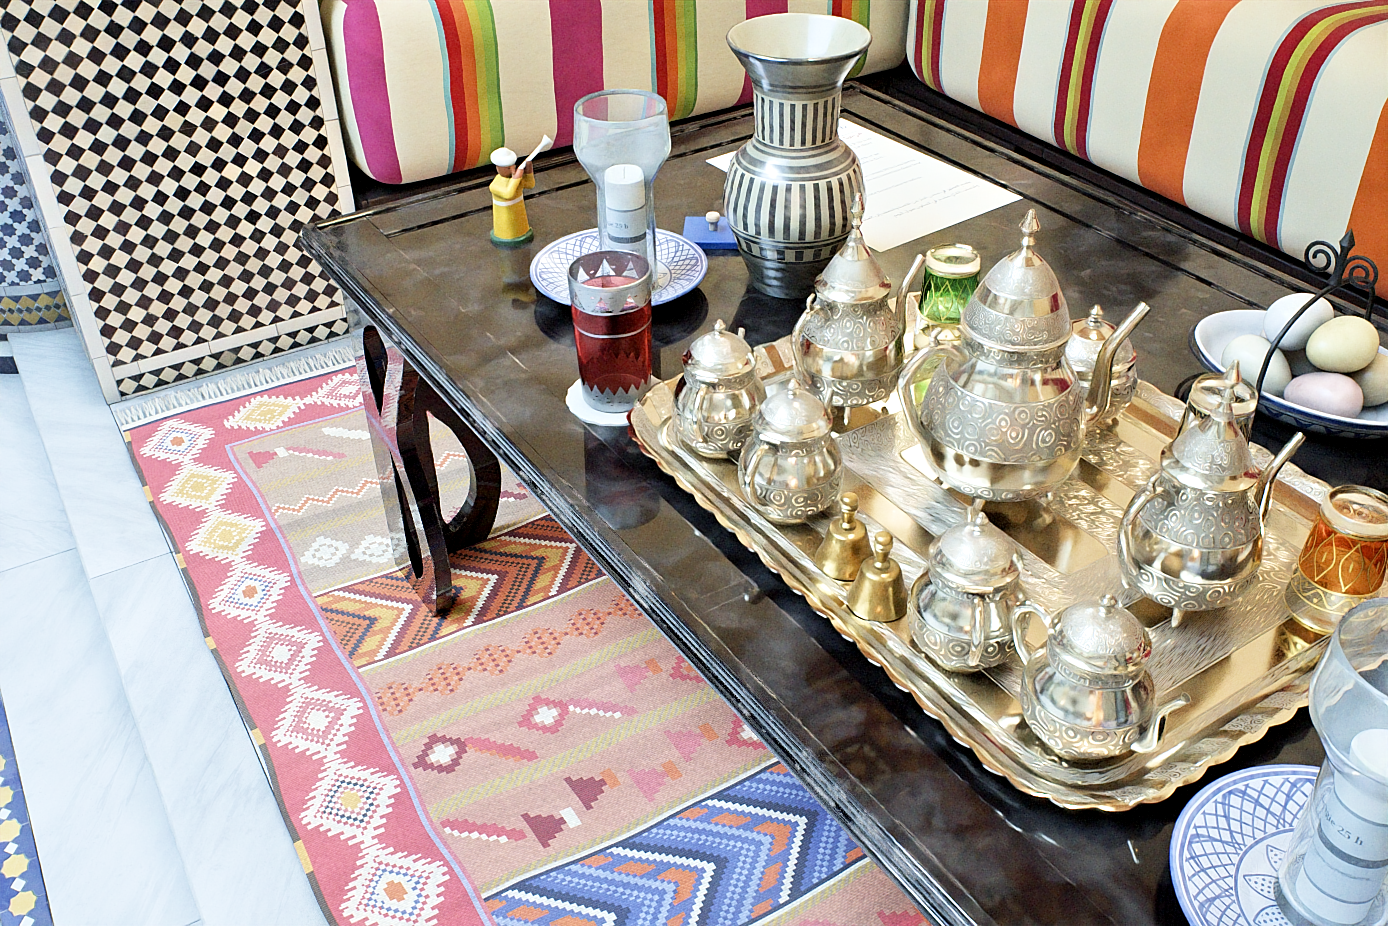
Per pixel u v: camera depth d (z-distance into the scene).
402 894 1.262
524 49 1.984
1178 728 0.805
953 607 0.817
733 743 1.410
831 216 1.187
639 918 1.236
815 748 0.791
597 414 1.098
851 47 1.171
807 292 1.256
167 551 1.697
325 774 1.385
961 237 1.358
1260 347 1.075
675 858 1.290
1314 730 0.804
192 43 1.788
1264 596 0.901
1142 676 0.760
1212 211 1.850
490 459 1.638
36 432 2.016
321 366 2.063
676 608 0.894
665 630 0.901
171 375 2.011
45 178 1.777
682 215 1.412
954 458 0.933
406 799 1.356
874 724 0.811
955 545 0.812
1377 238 1.630
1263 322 1.082
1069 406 0.916
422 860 1.294
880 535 0.869
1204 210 1.865
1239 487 0.813
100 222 1.843
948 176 1.480
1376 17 1.657
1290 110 1.678
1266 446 1.048
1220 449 0.810
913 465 1.032
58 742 1.500
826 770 0.778
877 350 1.032
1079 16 1.933
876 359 1.034
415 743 1.418
